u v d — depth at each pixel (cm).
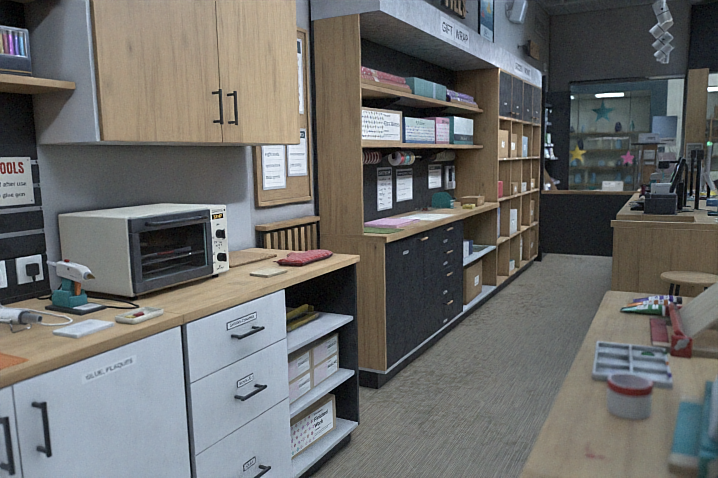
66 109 178.5
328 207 335.5
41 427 129.6
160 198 235.7
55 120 181.7
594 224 670.7
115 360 146.6
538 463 82.5
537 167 691.6
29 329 154.0
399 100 397.1
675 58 855.4
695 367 117.6
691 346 122.2
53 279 196.0
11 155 180.3
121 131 179.4
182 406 168.0
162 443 161.9
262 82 239.5
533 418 295.1
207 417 177.6
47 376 130.4
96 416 142.3
